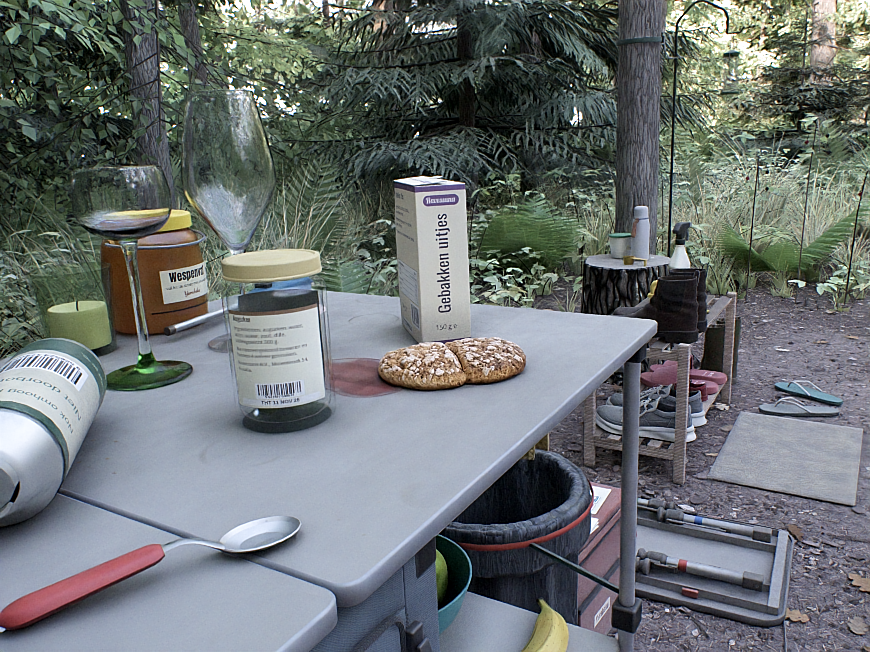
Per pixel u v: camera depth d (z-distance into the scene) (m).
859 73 11.221
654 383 2.603
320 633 0.310
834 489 2.049
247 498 0.415
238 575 0.341
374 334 0.748
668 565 1.654
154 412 0.557
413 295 0.703
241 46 9.677
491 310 0.825
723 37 18.763
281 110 7.225
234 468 0.454
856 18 16.108
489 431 0.492
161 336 0.780
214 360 0.684
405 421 0.516
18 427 0.379
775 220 5.281
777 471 2.170
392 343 0.712
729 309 2.623
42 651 0.296
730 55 3.534
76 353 0.506
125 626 0.309
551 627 0.817
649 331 0.719
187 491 0.427
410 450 0.468
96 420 0.546
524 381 0.587
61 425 0.409
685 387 2.051
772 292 4.329
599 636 0.855
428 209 0.662
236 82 3.399
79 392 0.462
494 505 1.252
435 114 7.587
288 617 0.310
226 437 0.503
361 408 0.545
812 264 4.718
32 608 0.307
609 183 6.983
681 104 7.873
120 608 0.321
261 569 0.345
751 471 2.177
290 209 5.080
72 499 0.424
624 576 0.812
